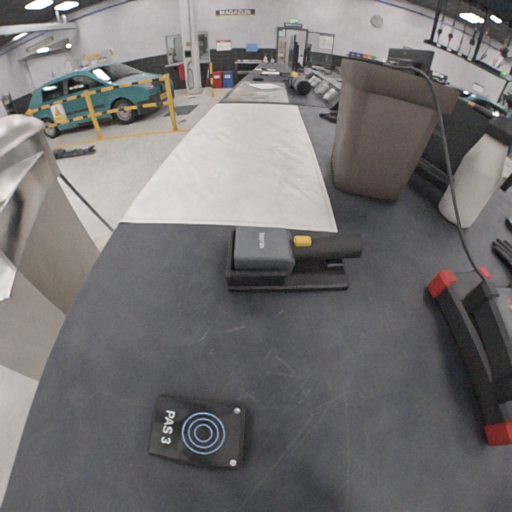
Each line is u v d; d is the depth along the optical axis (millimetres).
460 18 3943
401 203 504
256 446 195
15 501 98
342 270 345
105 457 165
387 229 434
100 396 212
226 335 283
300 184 529
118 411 204
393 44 5443
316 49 5981
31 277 503
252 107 1042
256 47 5852
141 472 163
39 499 110
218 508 147
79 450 163
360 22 5094
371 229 431
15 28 2621
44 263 595
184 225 421
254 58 6322
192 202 469
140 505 137
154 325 285
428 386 231
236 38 5807
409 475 161
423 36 4977
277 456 188
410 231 434
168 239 395
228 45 5974
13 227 459
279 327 293
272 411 222
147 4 4649
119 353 253
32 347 638
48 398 194
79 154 3092
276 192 500
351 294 329
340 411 220
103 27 4950
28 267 499
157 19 5099
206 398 228
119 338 267
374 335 284
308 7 4937
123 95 3632
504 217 516
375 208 481
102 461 161
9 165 645
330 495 157
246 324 295
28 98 6243
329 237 330
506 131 283
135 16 4893
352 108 377
